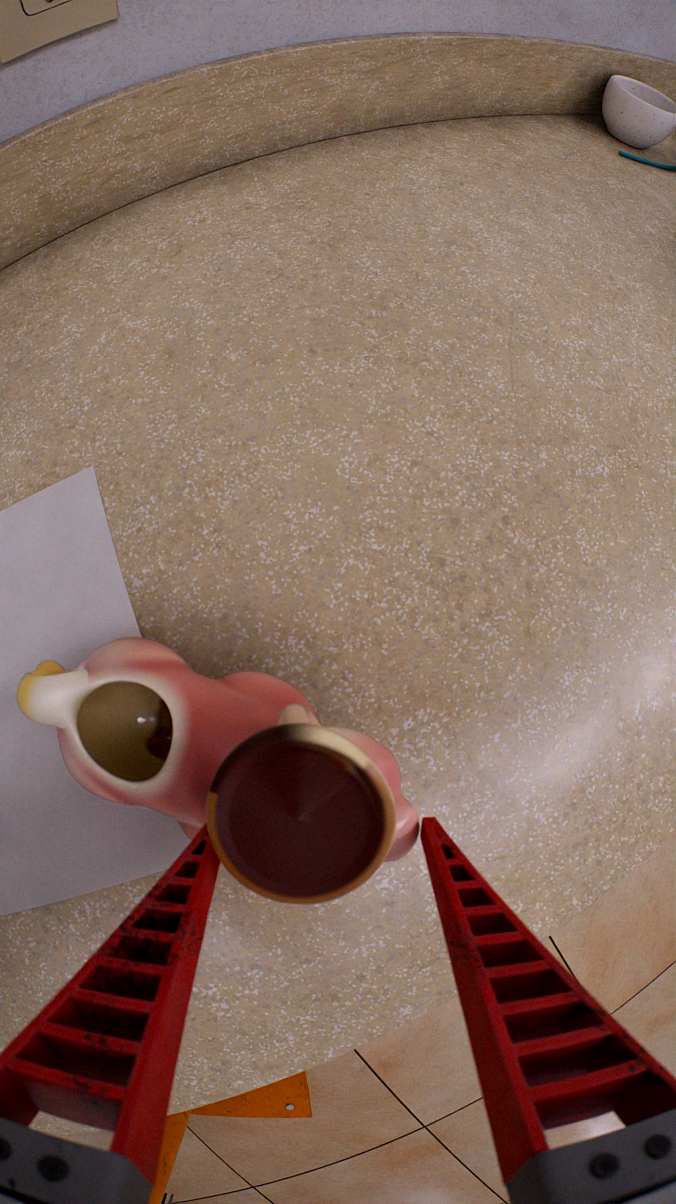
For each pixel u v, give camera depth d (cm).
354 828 12.1
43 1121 17.4
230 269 30.1
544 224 33.3
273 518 26.4
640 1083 5.5
